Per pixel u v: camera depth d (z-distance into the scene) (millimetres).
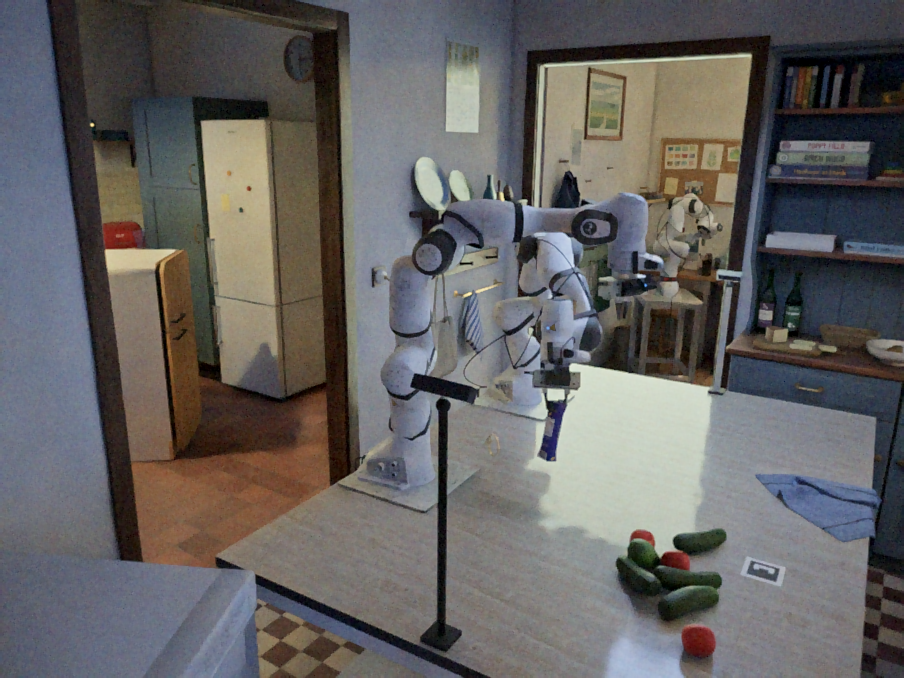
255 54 5082
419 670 1375
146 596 1351
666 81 5770
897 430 2796
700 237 5460
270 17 2407
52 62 1838
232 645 1343
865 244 2916
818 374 2909
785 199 3217
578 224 1671
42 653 1198
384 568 1589
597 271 5370
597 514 1833
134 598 1345
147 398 3800
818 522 1800
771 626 1413
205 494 3543
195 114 4632
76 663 1176
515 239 1751
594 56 3546
